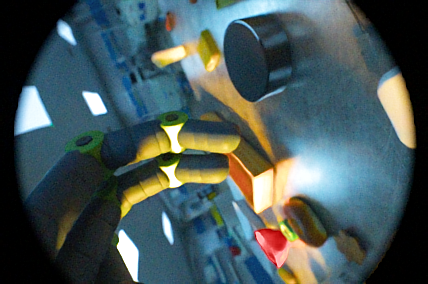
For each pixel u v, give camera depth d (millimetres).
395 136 127
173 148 79
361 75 135
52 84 2695
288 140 280
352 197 200
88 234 57
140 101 6329
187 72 687
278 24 186
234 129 73
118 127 6158
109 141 66
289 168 312
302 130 239
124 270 67
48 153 2012
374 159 155
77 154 58
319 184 252
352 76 143
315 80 184
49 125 2235
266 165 363
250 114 360
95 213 63
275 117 285
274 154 341
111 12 5302
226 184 6124
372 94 133
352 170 186
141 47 5634
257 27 181
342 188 211
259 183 367
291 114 246
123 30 5592
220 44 343
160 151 76
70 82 3521
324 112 192
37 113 2025
